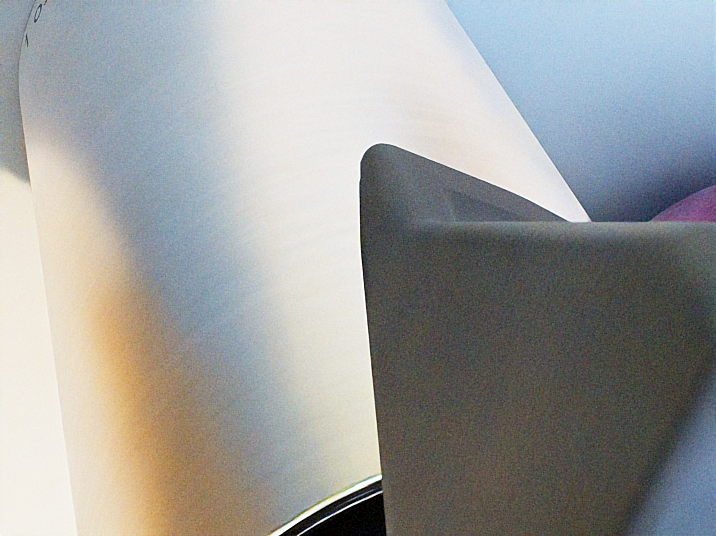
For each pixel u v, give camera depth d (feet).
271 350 0.380
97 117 0.515
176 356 0.400
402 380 0.277
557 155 0.709
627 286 0.185
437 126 0.459
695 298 0.165
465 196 0.380
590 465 0.176
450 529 0.217
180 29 0.520
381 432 0.278
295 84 0.474
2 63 0.640
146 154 0.476
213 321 0.400
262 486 0.348
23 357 0.703
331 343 0.374
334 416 0.354
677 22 0.691
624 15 0.684
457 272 0.267
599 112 0.703
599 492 0.170
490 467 0.210
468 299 0.254
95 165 0.497
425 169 0.394
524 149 0.478
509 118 0.500
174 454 0.377
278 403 0.365
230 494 0.353
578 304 0.200
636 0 0.682
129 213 0.461
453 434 0.233
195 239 0.429
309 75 0.478
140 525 0.375
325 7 0.518
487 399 0.223
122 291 0.440
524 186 0.446
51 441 0.726
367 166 0.397
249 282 0.403
